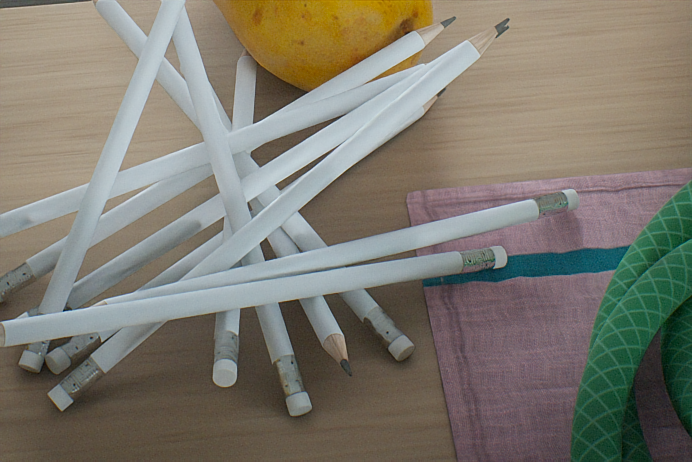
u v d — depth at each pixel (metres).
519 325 0.622
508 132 0.705
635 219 0.662
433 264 0.628
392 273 0.620
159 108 0.725
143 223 0.672
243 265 0.617
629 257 0.625
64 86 0.739
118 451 0.587
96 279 0.628
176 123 0.717
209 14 0.774
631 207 0.667
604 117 0.710
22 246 0.665
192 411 0.599
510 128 0.707
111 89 0.736
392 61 0.679
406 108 0.624
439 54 0.746
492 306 0.630
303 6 0.680
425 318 0.628
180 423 0.595
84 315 0.569
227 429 0.593
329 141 0.642
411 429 0.589
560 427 0.587
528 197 0.673
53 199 0.640
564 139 0.700
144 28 0.768
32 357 0.611
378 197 0.678
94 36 0.765
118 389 0.608
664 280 0.593
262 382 0.608
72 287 0.628
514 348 0.614
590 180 0.679
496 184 0.680
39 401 0.606
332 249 0.619
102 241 0.665
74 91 0.736
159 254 0.633
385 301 0.635
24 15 0.779
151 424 0.596
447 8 0.771
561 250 0.651
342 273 0.612
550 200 0.658
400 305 0.633
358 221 0.668
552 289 0.635
